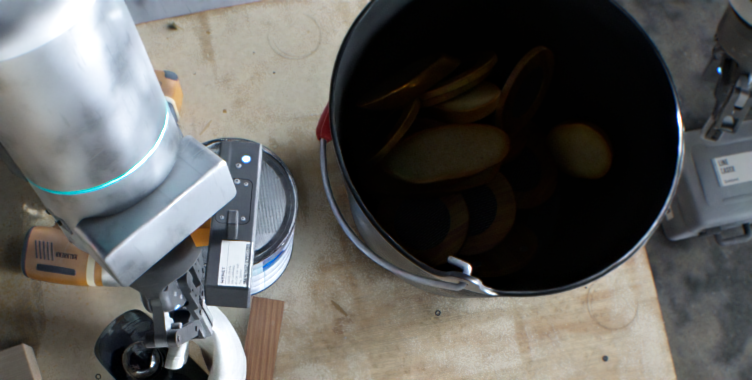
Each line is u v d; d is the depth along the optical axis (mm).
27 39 382
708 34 1975
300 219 953
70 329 941
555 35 828
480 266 876
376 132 886
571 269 802
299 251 949
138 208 501
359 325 940
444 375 934
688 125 1948
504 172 896
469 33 866
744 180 1756
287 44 975
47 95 413
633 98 791
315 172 958
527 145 907
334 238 950
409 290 944
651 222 727
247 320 941
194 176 503
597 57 809
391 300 943
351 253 949
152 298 611
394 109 878
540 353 936
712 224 1761
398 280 945
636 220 761
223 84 970
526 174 901
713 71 918
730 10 780
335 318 941
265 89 969
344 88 785
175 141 509
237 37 976
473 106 800
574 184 922
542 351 936
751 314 1899
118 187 485
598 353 936
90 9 393
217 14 980
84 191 481
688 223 1791
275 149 962
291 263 947
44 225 953
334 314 941
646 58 755
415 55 885
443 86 827
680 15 1980
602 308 941
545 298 943
